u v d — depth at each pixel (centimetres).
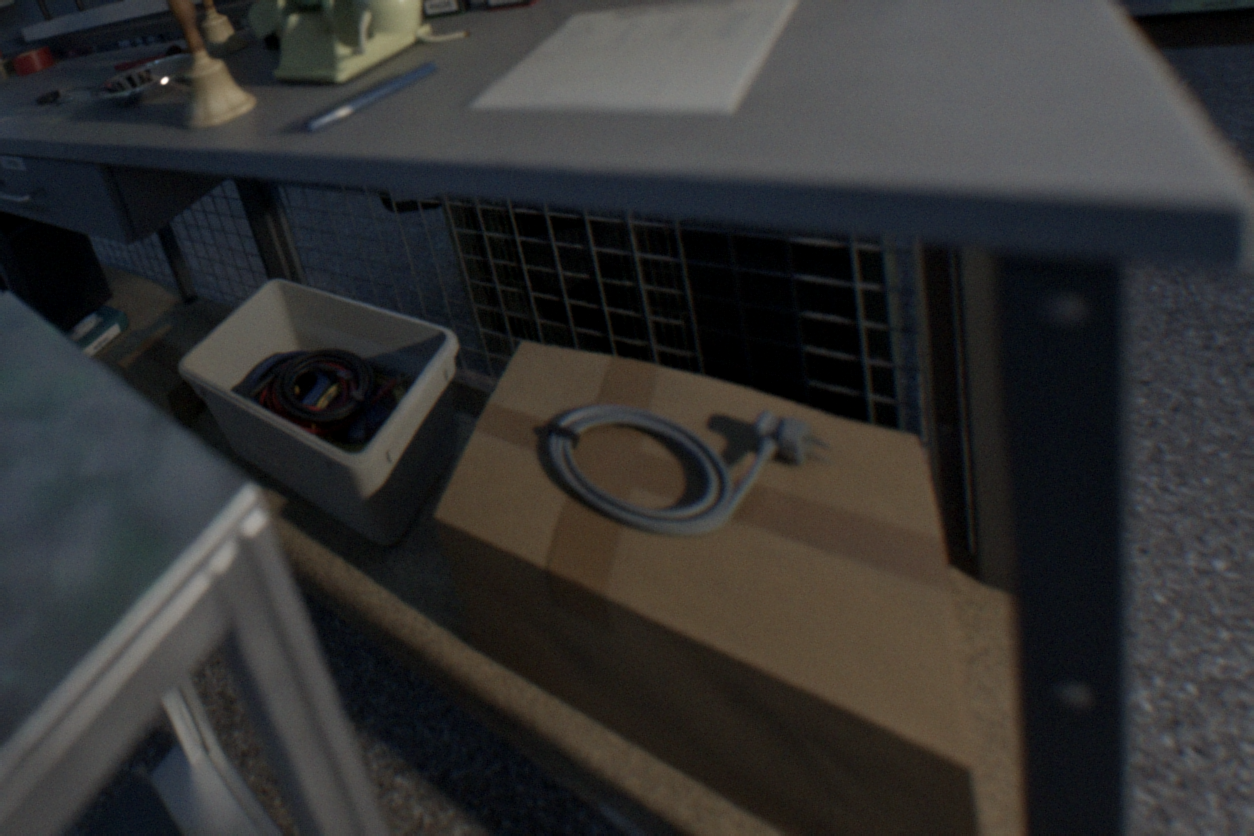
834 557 51.1
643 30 47.8
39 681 26.5
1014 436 26.1
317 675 34.4
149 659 28.3
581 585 55.3
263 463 97.5
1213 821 55.4
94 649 27.0
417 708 81.2
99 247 250.0
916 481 54.3
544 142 36.8
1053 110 25.4
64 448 39.3
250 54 88.8
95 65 130.9
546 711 62.8
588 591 54.9
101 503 34.3
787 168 27.4
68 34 156.2
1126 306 22.5
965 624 58.8
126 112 80.4
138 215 79.0
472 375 128.7
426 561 79.9
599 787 56.8
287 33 67.0
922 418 93.4
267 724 33.8
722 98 34.6
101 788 84.3
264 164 51.5
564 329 119.4
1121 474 24.3
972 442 57.2
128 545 31.3
